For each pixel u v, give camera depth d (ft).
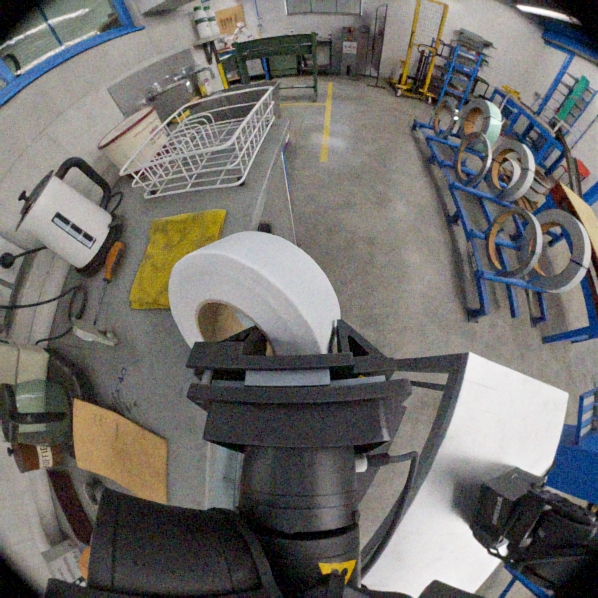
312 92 7.748
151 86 1.318
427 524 0.449
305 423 0.236
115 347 0.872
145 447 0.678
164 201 1.196
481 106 3.224
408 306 3.769
